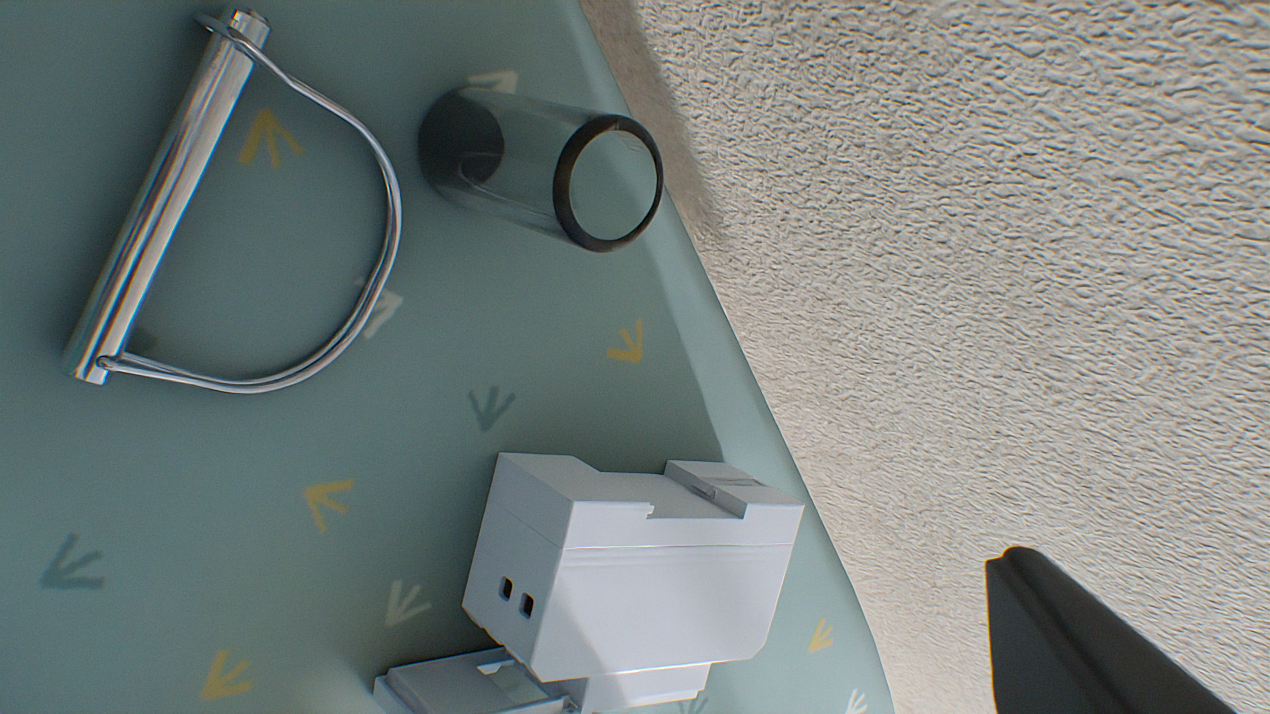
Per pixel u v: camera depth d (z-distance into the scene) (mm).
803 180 324
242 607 272
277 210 251
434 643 310
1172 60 209
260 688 281
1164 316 256
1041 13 223
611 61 357
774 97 307
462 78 269
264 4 237
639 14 327
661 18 320
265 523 270
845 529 480
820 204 326
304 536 277
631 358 326
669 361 335
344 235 262
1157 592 336
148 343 242
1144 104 220
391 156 264
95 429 240
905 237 307
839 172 309
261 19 225
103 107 224
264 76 241
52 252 225
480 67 272
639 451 337
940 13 243
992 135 256
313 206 256
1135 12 208
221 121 225
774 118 314
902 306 331
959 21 240
